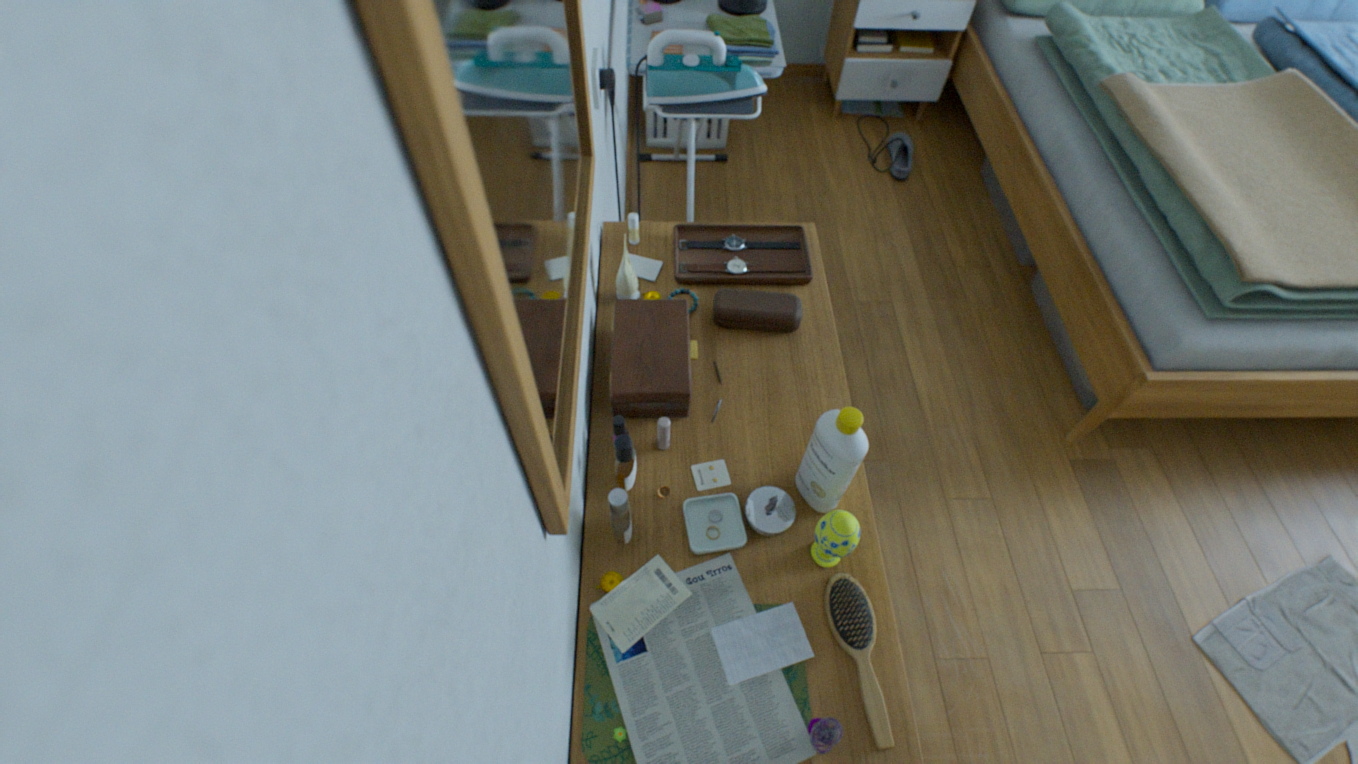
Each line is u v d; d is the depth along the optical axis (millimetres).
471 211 318
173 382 150
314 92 213
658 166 2712
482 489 419
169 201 149
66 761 122
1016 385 2150
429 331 321
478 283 357
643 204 2578
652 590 933
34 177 117
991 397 2120
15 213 113
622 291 1203
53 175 120
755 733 835
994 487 1938
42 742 118
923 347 2225
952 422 2061
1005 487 1940
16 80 113
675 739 826
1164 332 1702
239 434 174
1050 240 2092
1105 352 1839
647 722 836
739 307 1174
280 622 193
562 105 707
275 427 190
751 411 1111
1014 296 2373
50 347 119
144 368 142
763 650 891
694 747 823
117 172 135
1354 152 1830
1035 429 2057
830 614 915
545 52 597
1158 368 1711
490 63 395
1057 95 2229
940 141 2877
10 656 112
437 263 333
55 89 121
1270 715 1609
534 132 540
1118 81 1994
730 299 1184
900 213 2603
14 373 113
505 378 432
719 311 1174
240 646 174
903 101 3039
